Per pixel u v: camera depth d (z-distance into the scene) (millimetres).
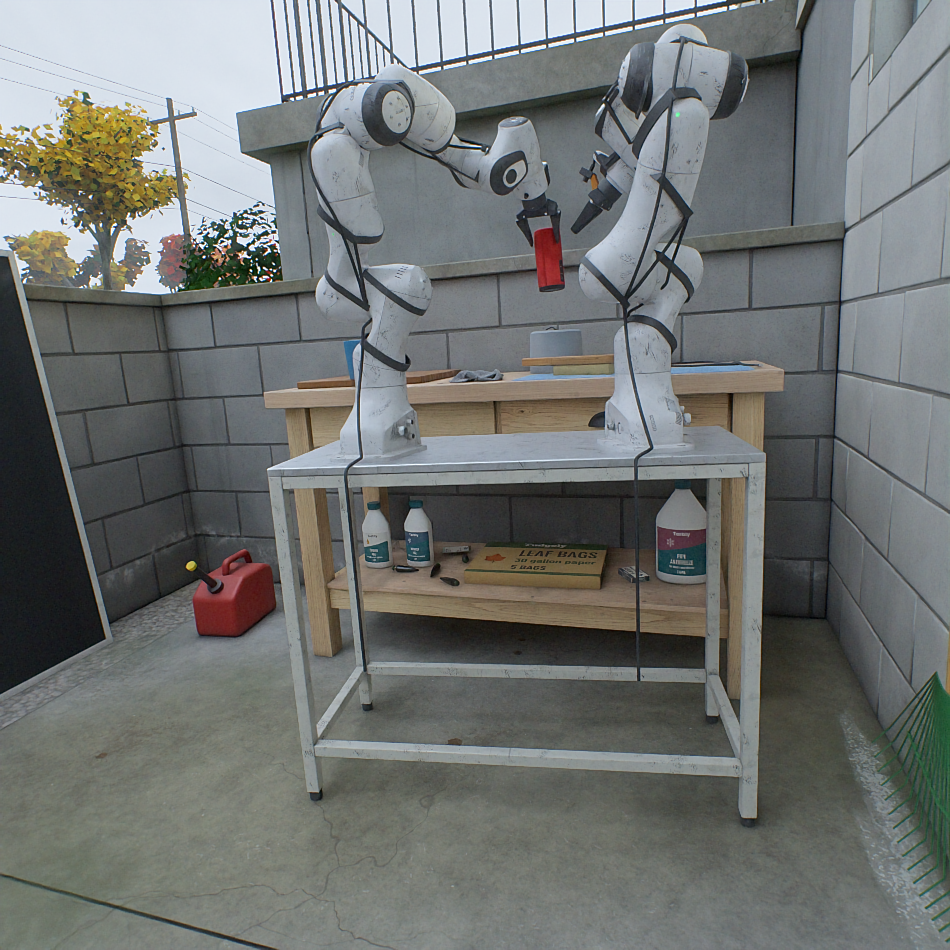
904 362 1356
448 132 1324
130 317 2516
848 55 1851
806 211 2480
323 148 1160
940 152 1169
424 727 1636
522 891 1126
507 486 2351
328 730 1444
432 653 2034
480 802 1353
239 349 2588
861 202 1695
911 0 1566
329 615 2033
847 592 1826
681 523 1792
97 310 2374
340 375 2471
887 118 1474
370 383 1321
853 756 1425
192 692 1883
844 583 1879
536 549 2099
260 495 2700
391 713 1708
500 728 1611
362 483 1225
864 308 1659
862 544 1674
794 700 1654
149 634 2313
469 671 1654
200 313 2609
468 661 1967
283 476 1254
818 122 2261
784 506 2073
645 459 1130
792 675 1774
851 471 1785
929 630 1217
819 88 2245
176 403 2739
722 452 1127
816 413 1991
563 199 3046
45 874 1230
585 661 1923
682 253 1216
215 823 1339
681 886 1116
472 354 2293
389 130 1157
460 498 2419
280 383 2560
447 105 1299
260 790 1433
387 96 1136
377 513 2108
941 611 1164
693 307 2038
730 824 1250
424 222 3274
